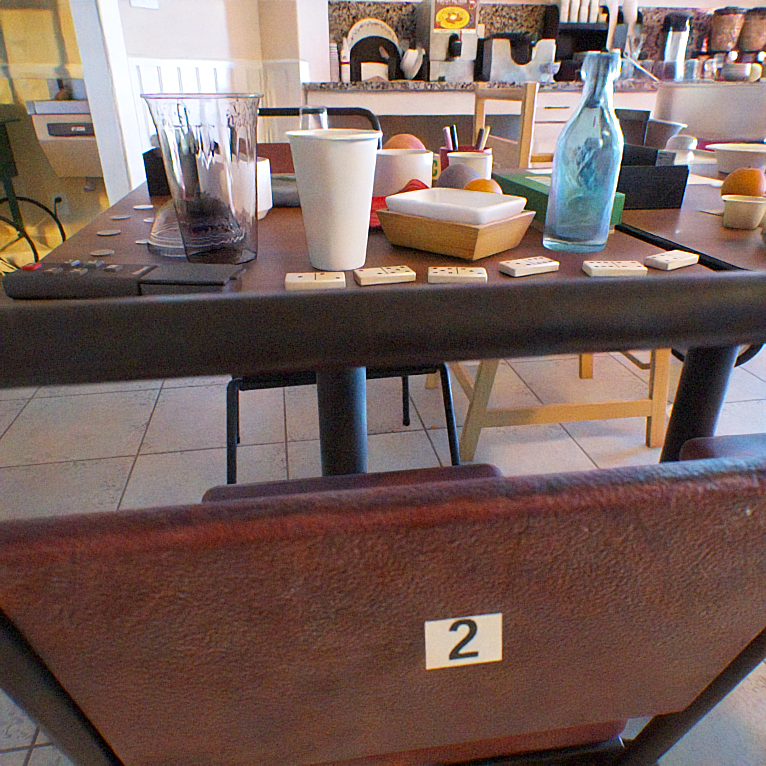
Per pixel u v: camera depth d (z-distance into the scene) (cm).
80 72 284.1
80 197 309.4
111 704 23.4
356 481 72.1
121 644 20.4
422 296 13.4
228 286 44.1
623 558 21.2
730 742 89.7
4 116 288.2
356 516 17.9
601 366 210.3
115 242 62.1
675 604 24.4
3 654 19.9
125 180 223.2
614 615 24.3
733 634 27.4
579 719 32.5
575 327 13.7
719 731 91.2
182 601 19.2
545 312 13.5
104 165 227.5
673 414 105.8
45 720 23.3
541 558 20.4
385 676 25.2
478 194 59.9
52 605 18.3
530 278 50.2
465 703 28.6
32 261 318.2
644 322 13.9
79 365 12.4
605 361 214.1
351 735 29.4
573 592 22.4
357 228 50.9
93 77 212.0
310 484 71.6
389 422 175.4
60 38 278.3
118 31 204.3
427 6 270.9
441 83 254.3
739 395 190.4
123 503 141.4
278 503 18.0
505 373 205.3
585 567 21.3
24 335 12.1
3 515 137.5
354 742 30.1
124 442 165.7
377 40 281.8
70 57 282.2
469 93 261.2
